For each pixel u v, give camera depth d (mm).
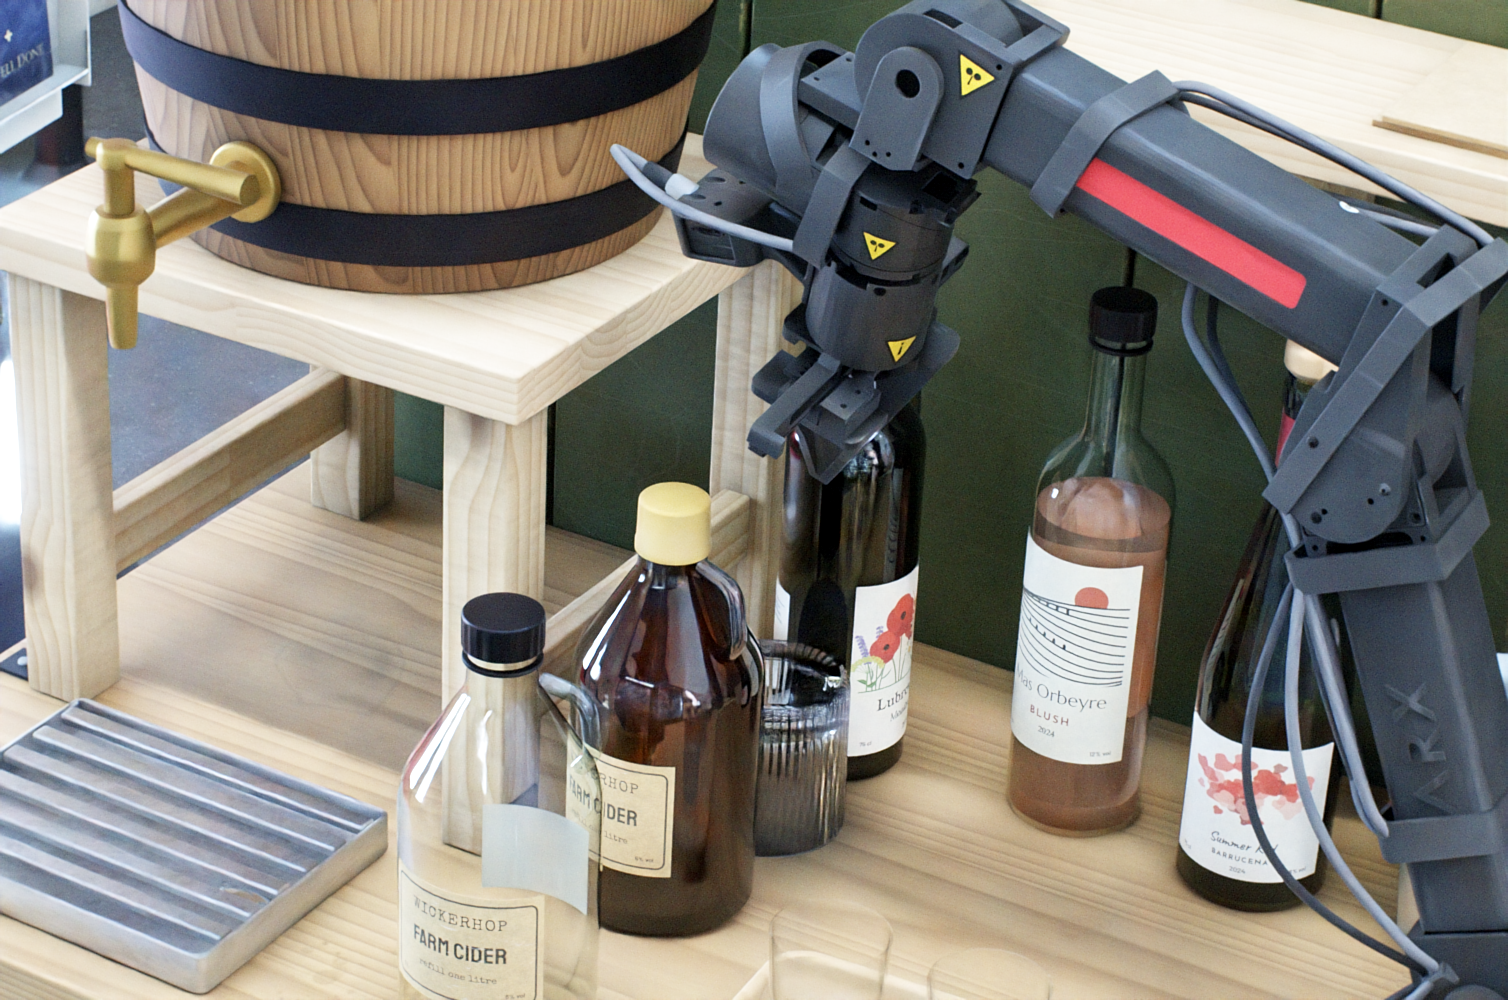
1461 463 1546
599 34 1759
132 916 1811
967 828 1932
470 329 1780
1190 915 1866
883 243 1599
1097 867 1903
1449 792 1559
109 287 1707
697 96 2044
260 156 1772
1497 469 1879
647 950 1816
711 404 2124
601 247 1850
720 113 1610
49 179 4891
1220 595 1997
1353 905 1881
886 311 1632
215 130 1788
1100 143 1519
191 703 2008
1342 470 1505
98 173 1938
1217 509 1977
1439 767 1556
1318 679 1564
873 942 1832
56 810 1864
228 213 1764
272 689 2027
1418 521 1514
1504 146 1641
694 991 1786
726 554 2041
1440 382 1544
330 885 1839
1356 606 1546
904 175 1597
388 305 1801
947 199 1600
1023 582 2061
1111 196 1530
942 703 2048
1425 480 1510
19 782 1881
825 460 1731
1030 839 1925
